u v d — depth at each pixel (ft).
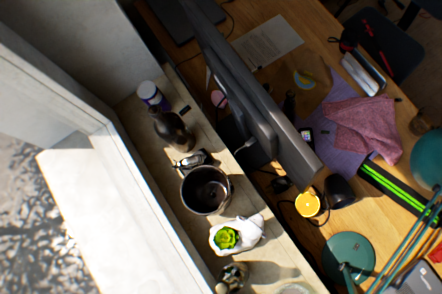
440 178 1.922
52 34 1.895
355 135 3.312
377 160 3.324
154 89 2.435
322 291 2.414
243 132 2.892
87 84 2.441
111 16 2.070
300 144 1.923
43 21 1.788
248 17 3.842
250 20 3.829
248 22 3.820
